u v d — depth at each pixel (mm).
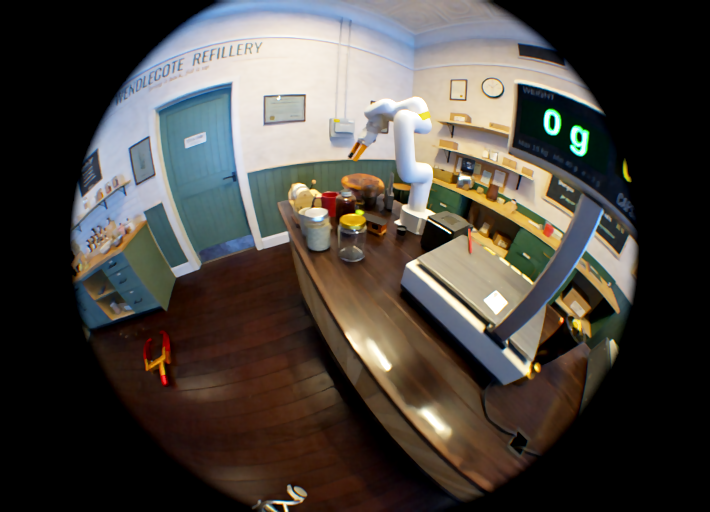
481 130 1242
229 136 1186
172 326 895
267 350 1012
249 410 599
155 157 693
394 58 1285
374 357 284
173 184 1038
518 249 1060
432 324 343
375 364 272
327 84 1278
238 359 893
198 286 1378
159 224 1033
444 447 113
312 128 1545
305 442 501
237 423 487
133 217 739
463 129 1449
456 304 275
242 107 1024
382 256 545
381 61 1275
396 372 256
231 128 1148
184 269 1452
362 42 1005
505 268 329
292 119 1370
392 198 793
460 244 411
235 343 994
